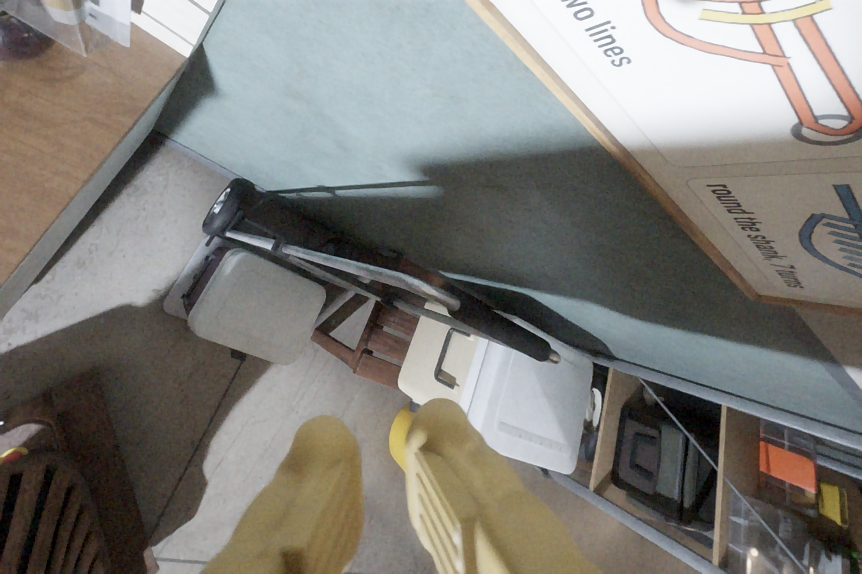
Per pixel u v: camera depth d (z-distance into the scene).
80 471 0.902
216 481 1.222
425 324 1.263
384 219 1.011
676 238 0.489
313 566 0.085
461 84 0.386
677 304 0.702
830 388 0.783
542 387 1.079
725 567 1.082
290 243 0.831
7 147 0.405
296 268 1.444
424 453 0.109
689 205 0.397
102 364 1.102
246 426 1.288
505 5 0.272
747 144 0.296
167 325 1.199
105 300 1.122
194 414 1.211
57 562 0.736
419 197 0.744
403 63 0.393
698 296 0.629
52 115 0.428
